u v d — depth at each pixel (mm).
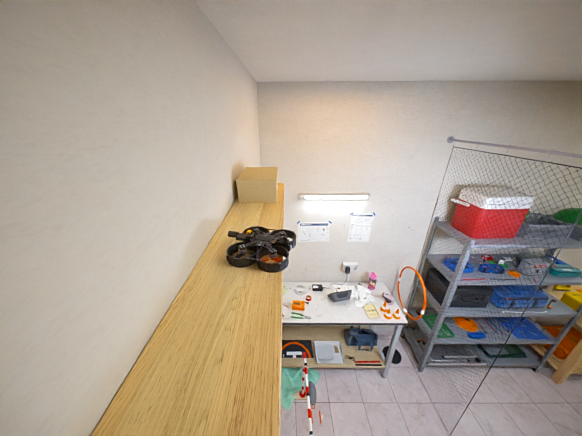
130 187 285
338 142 1694
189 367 284
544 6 511
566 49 830
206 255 518
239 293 405
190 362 290
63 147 198
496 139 1674
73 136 208
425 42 756
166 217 371
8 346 158
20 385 165
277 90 1555
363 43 765
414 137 1674
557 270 1742
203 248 538
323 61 1002
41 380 180
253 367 283
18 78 164
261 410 241
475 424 1783
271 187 816
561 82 1518
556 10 530
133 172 290
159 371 279
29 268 172
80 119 215
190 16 464
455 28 638
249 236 523
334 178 1808
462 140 1557
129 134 283
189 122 460
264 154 1735
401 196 1866
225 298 393
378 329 2498
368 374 2143
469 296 1847
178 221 413
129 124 283
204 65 545
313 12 540
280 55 904
